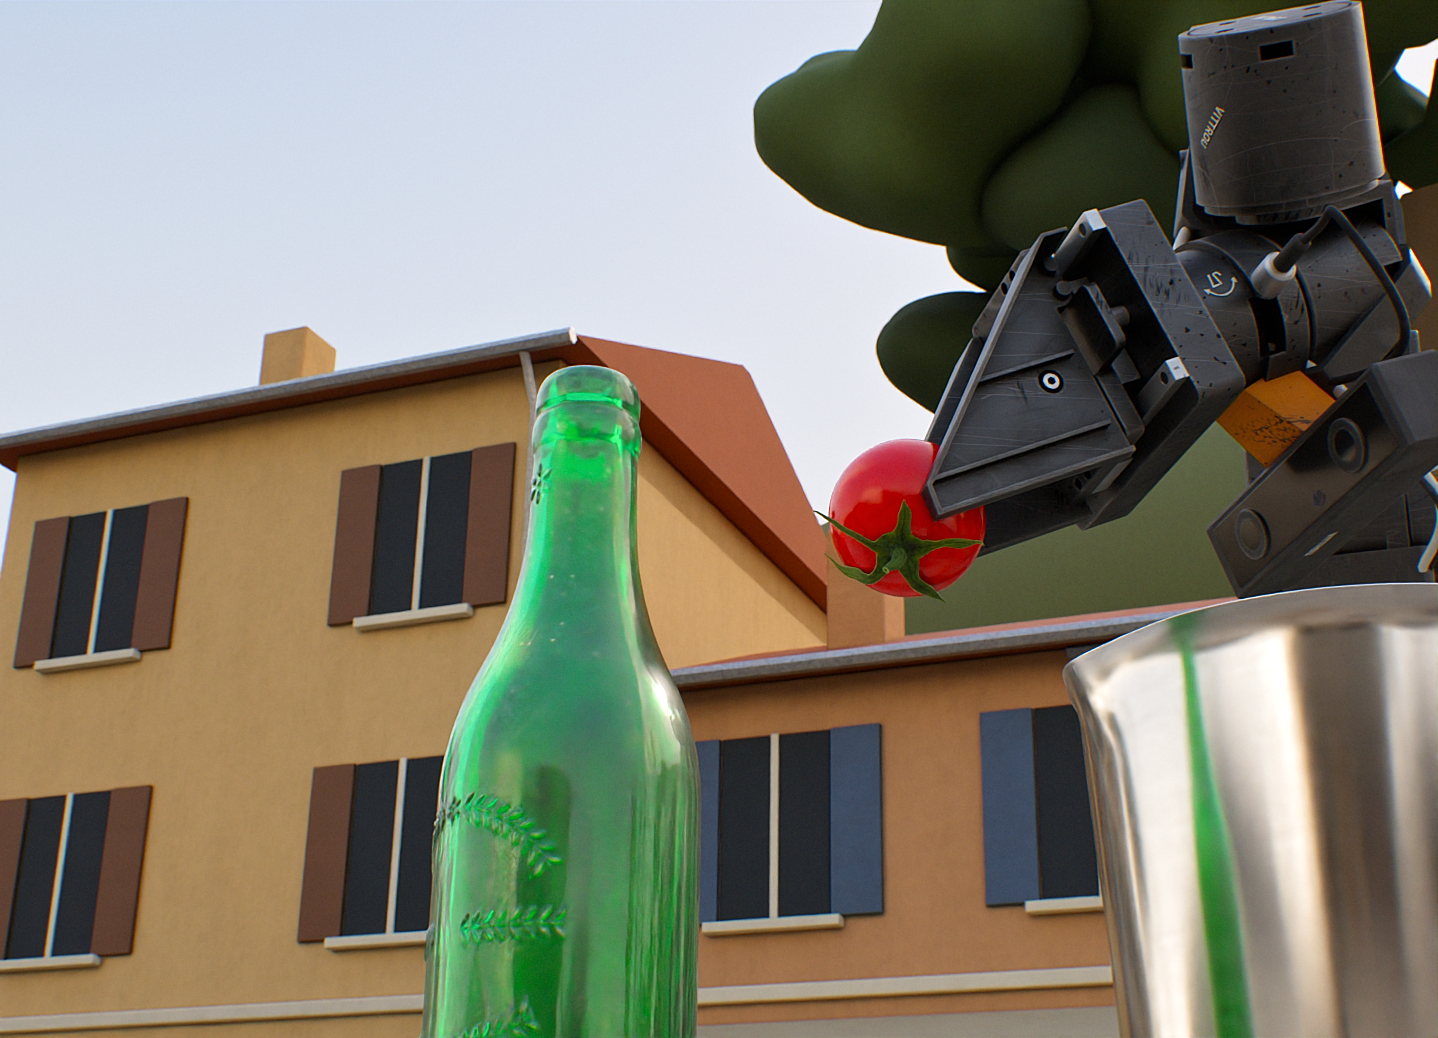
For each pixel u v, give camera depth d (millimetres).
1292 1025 473
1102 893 546
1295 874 482
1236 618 506
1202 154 698
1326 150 676
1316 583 968
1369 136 684
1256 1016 479
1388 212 705
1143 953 513
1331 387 692
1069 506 693
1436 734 483
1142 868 516
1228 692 503
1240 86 676
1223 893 492
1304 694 493
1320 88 671
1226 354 641
